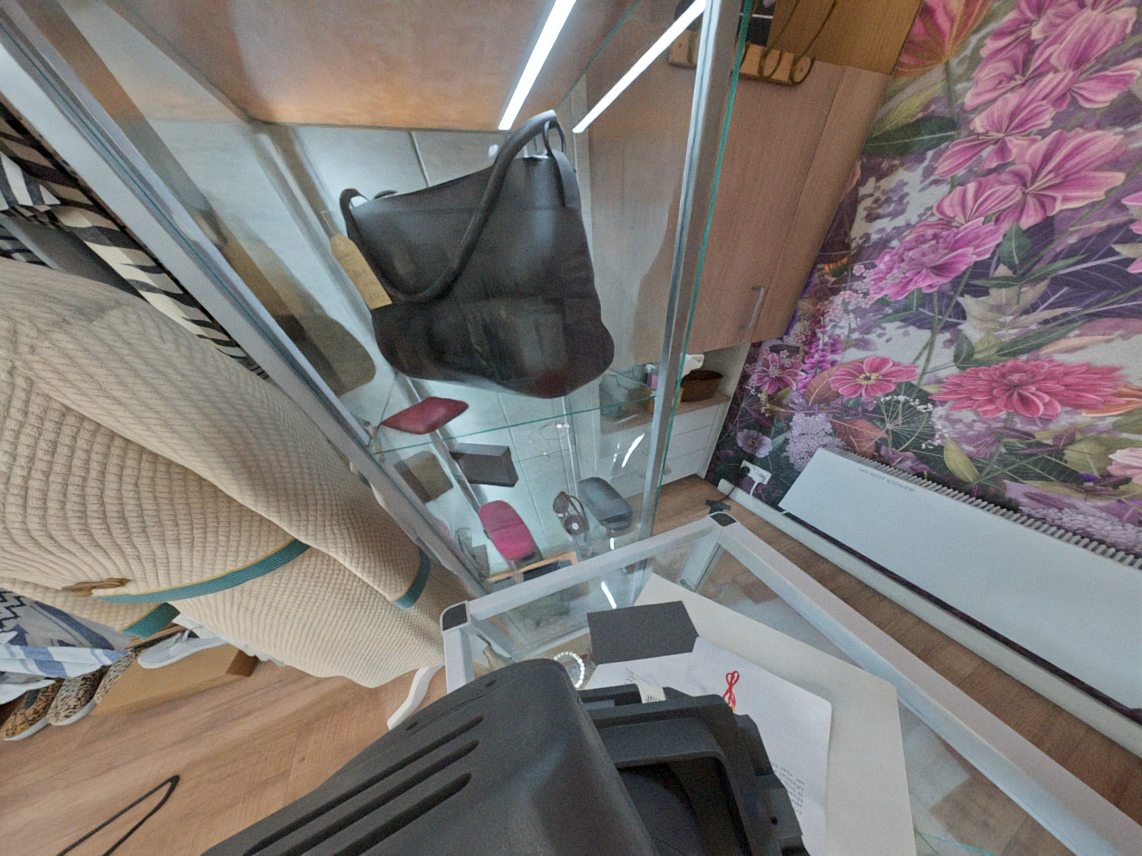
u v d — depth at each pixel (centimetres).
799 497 118.6
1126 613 62.5
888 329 82.3
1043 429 67.1
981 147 59.6
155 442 21.4
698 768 10.8
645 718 11.5
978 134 59.3
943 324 73.4
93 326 19.6
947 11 56.8
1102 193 51.7
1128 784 70.8
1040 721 80.9
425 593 54.7
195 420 22.2
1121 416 58.6
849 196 78.2
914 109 64.4
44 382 18.5
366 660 53.2
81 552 23.8
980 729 28.4
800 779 26.4
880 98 67.0
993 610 81.1
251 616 39.3
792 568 44.2
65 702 95.9
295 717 92.8
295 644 45.7
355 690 98.0
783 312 99.1
